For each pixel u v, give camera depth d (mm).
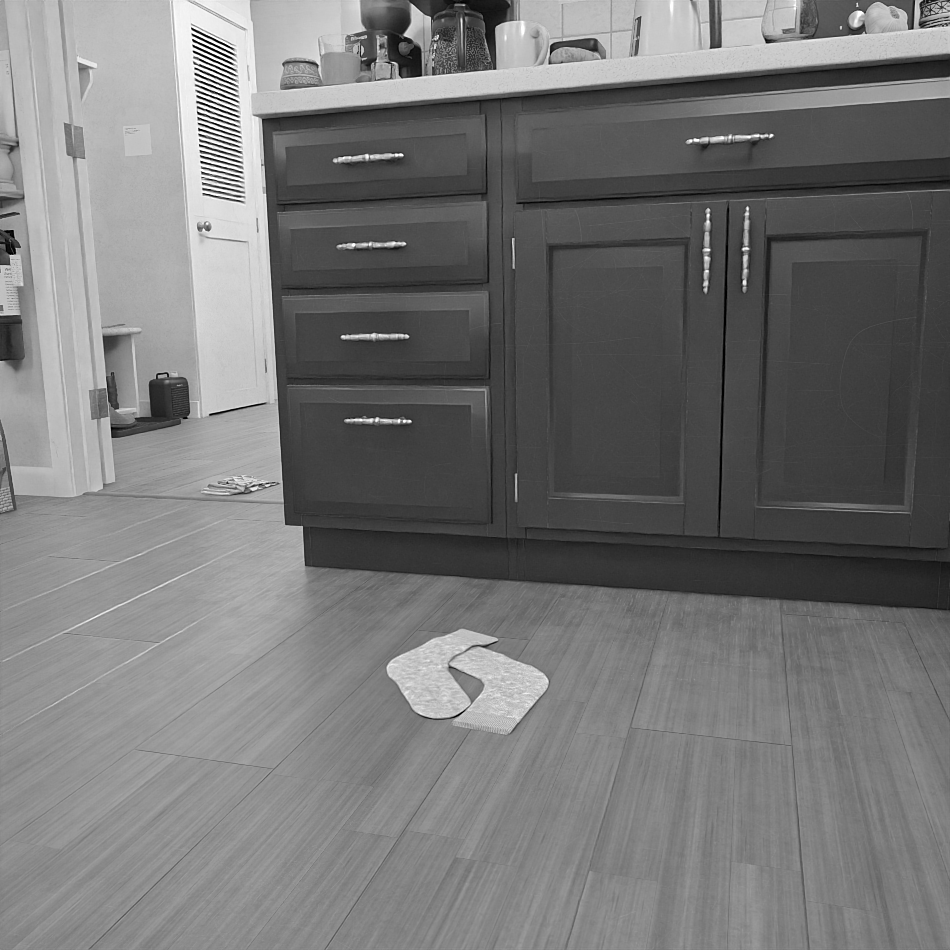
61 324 2631
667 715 1195
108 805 1002
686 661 1373
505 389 1656
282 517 2383
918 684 1275
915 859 877
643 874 863
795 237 1459
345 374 1727
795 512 1529
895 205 1407
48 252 2581
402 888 849
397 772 1061
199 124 4638
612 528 1624
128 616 1627
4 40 2512
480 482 1685
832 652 1397
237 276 4981
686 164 1483
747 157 1455
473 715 1189
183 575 1874
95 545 2132
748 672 1328
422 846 914
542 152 1545
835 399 1482
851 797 989
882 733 1133
